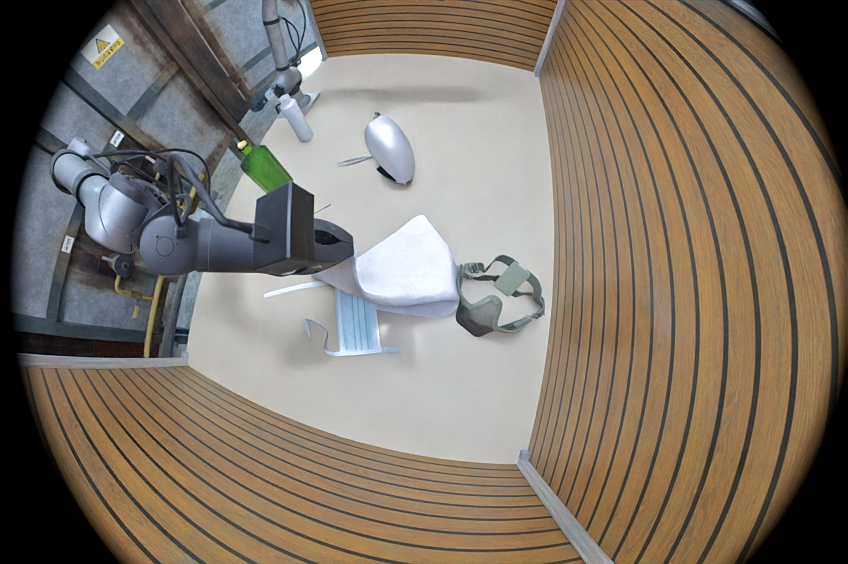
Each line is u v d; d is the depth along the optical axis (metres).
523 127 0.628
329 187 0.572
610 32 0.243
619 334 0.266
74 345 0.421
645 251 0.236
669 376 0.165
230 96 0.949
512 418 0.445
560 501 0.252
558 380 0.399
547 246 0.534
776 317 0.063
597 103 0.340
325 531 0.171
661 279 0.204
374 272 0.474
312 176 0.582
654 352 0.196
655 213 0.219
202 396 0.353
